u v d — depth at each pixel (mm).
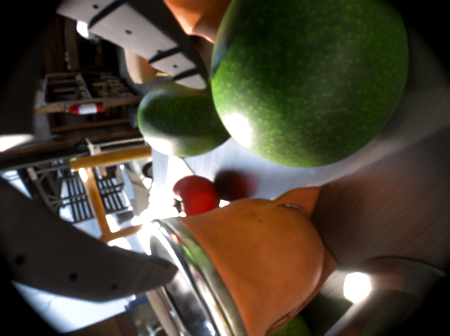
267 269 83
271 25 51
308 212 132
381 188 100
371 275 106
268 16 51
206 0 100
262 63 55
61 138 2604
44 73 3903
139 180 3080
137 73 195
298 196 118
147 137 159
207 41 178
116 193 8841
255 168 173
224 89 68
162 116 138
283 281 84
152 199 4515
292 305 89
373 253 110
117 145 2956
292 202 117
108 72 4095
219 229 90
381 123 64
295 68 52
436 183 80
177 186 214
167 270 55
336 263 131
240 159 186
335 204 124
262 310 75
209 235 84
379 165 98
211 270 70
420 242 89
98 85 3300
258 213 102
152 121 144
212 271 70
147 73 194
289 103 57
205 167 243
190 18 108
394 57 51
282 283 83
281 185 155
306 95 54
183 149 152
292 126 61
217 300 64
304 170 135
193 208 199
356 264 121
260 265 82
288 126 62
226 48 62
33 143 2419
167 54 61
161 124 140
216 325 61
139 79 200
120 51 3694
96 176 8822
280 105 58
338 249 129
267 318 77
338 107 55
